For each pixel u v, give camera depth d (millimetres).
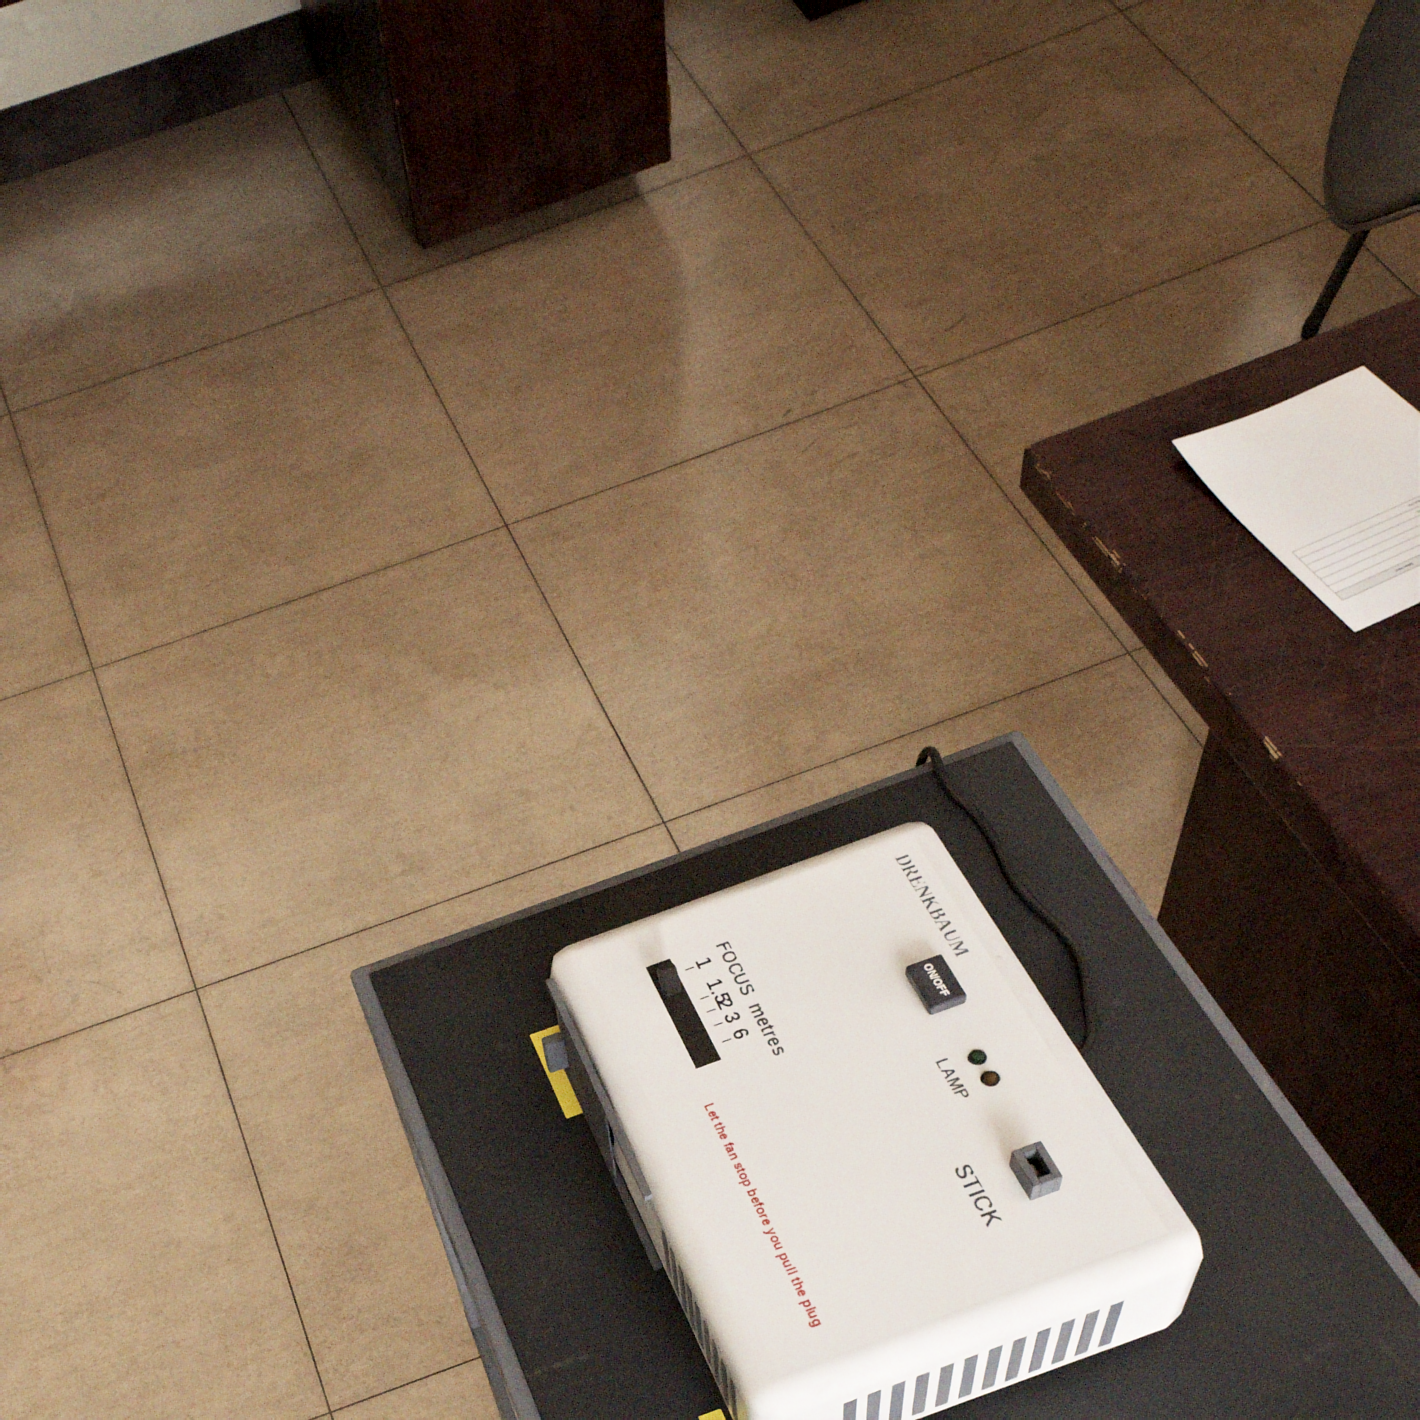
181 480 2654
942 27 2924
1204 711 1207
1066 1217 842
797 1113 892
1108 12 2872
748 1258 855
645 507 2480
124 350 2830
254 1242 1971
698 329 2653
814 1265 849
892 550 2367
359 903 2197
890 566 2353
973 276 2616
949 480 2417
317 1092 2062
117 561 2583
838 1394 826
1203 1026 992
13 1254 2009
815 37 2966
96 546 2606
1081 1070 884
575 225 2821
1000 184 2709
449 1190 1013
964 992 906
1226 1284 914
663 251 2756
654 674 2319
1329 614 1198
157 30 3006
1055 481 1301
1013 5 2922
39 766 2397
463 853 2213
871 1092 892
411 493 2566
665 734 2264
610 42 2594
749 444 2512
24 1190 2051
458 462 2585
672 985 937
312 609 2475
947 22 2928
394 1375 1863
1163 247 2582
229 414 2715
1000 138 2763
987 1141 869
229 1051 2110
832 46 2947
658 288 2714
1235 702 1174
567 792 2239
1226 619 1210
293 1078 2077
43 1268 1994
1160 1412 885
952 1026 905
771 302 2658
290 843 2263
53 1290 1977
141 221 2995
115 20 2977
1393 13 2009
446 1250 1359
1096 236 2617
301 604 2484
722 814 2184
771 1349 830
